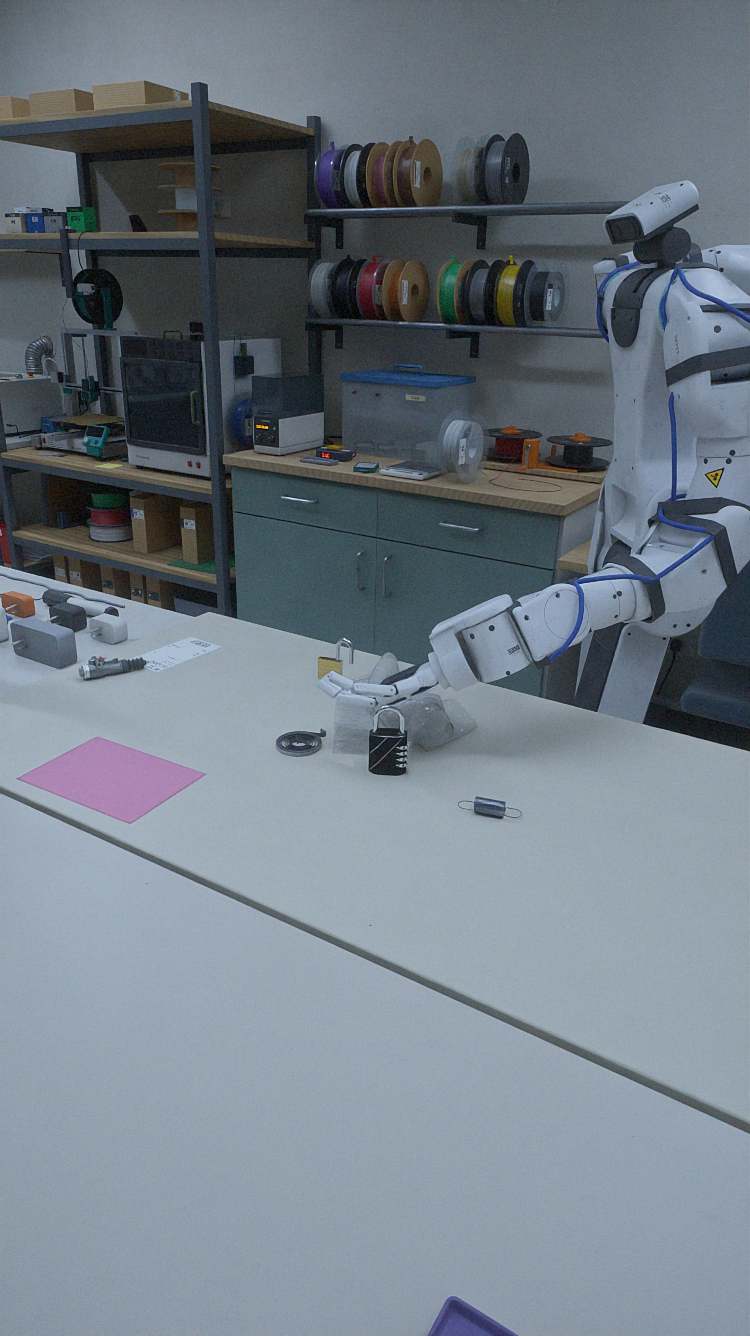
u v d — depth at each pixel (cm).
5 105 295.3
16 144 372.2
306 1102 69.7
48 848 100.0
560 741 127.1
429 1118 68.6
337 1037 75.8
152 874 96.1
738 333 115.7
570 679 278.5
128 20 324.3
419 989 81.3
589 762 121.6
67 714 131.0
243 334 343.3
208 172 259.8
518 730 130.0
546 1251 59.3
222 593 310.6
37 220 310.0
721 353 115.4
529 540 244.8
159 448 316.3
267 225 321.9
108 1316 54.9
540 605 112.5
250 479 289.9
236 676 145.4
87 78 342.2
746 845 104.1
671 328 121.2
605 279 148.4
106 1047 74.2
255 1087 70.9
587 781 116.8
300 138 300.8
